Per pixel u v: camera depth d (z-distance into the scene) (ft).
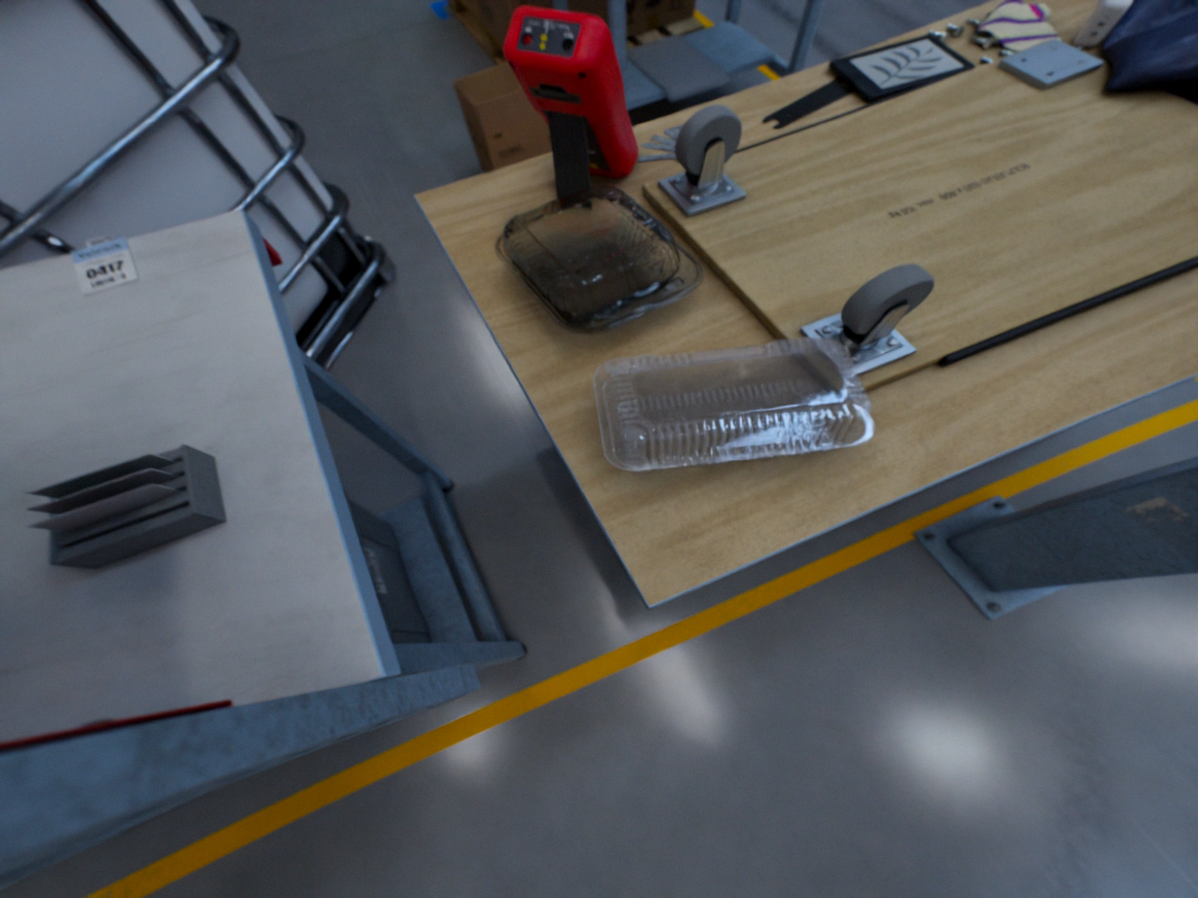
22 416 1.637
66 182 2.993
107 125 3.175
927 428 1.590
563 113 1.821
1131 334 1.699
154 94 3.357
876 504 1.488
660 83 6.231
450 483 4.500
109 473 1.337
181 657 1.260
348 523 1.458
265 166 4.137
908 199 1.983
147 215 3.458
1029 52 2.296
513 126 5.880
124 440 1.572
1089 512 2.839
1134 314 1.734
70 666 1.271
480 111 5.574
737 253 1.911
